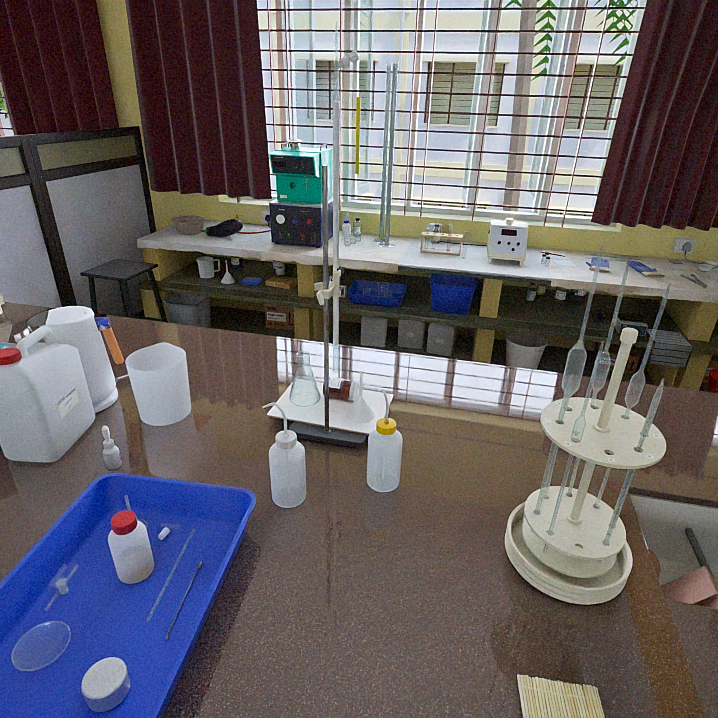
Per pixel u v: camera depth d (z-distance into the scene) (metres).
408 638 0.823
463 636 0.829
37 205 3.010
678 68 2.836
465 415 1.404
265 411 1.397
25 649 0.788
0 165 2.764
